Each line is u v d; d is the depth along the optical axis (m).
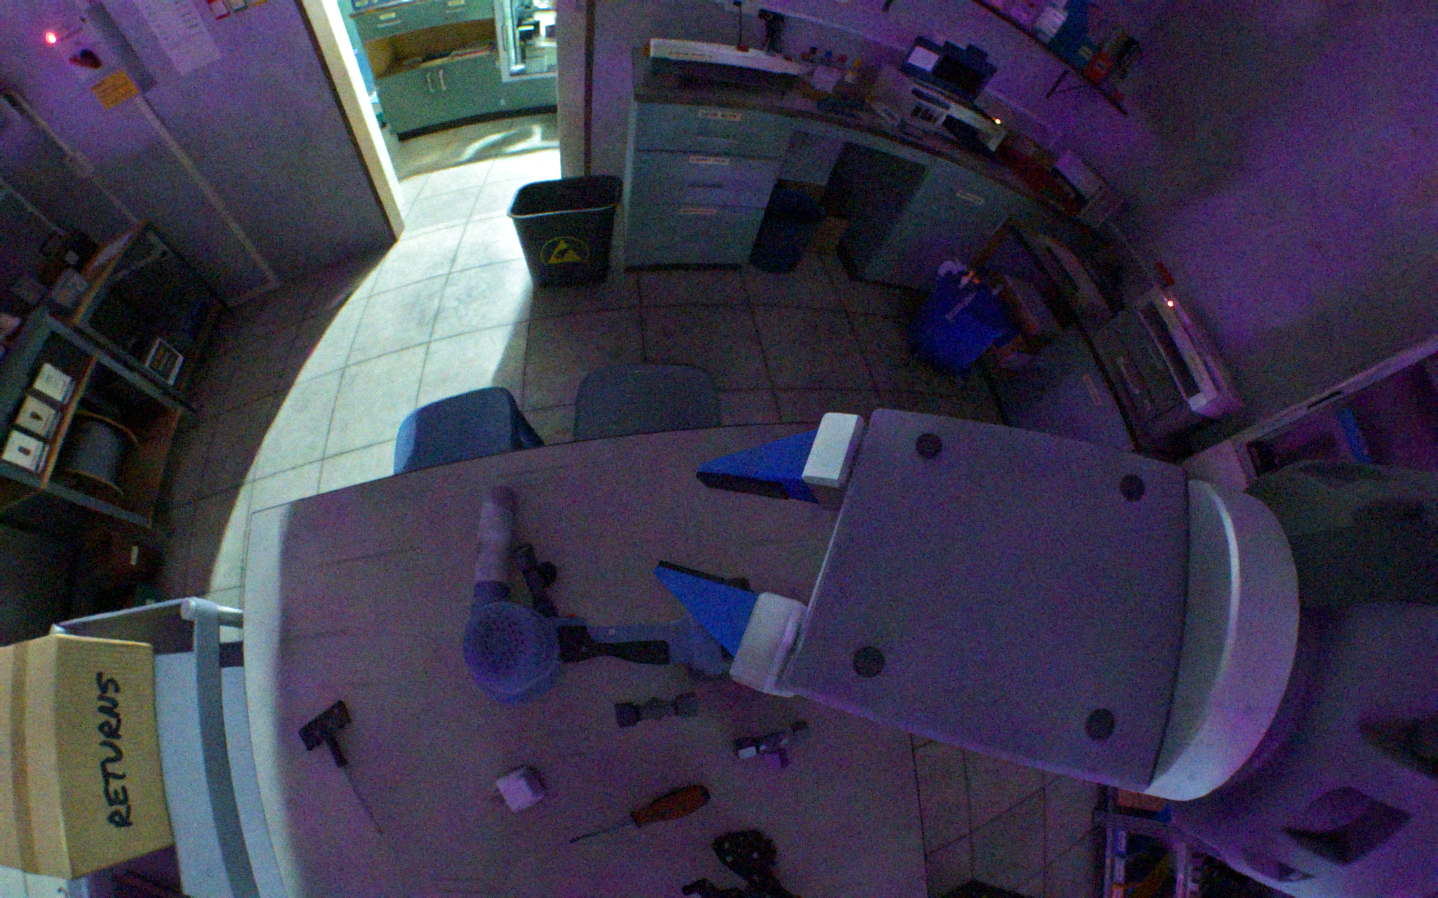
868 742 0.436
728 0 0.658
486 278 1.294
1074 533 0.072
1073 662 0.065
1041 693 0.066
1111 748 0.056
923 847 0.418
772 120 0.817
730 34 0.803
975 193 1.075
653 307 1.399
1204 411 0.810
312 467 0.985
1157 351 0.855
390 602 0.359
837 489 0.112
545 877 0.329
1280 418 0.578
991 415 1.640
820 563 0.472
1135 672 0.058
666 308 1.409
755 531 0.465
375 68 0.906
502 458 0.423
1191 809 0.052
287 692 0.296
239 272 0.859
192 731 0.208
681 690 0.410
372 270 1.192
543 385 1.241
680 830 0.374
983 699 0.071
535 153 1.557
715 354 1.397
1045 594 0.072
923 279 1.576
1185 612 0.056
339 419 1.044
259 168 0.561
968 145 0.917
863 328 1.587
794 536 0.473
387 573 0.365
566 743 0.373
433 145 1.464
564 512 0.426
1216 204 0.654
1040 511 0.077
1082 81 0.788
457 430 0.711
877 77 0.995
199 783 0.195
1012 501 0.081
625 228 1.306
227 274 0.822
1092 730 0.058
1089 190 0.992
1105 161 0.994
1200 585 0.052
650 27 0.732
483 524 0.367
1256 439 0.666
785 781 0.408
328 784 0.286
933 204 1.150
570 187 1.076
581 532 0.425
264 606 0.307
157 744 0.180
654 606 0.424
